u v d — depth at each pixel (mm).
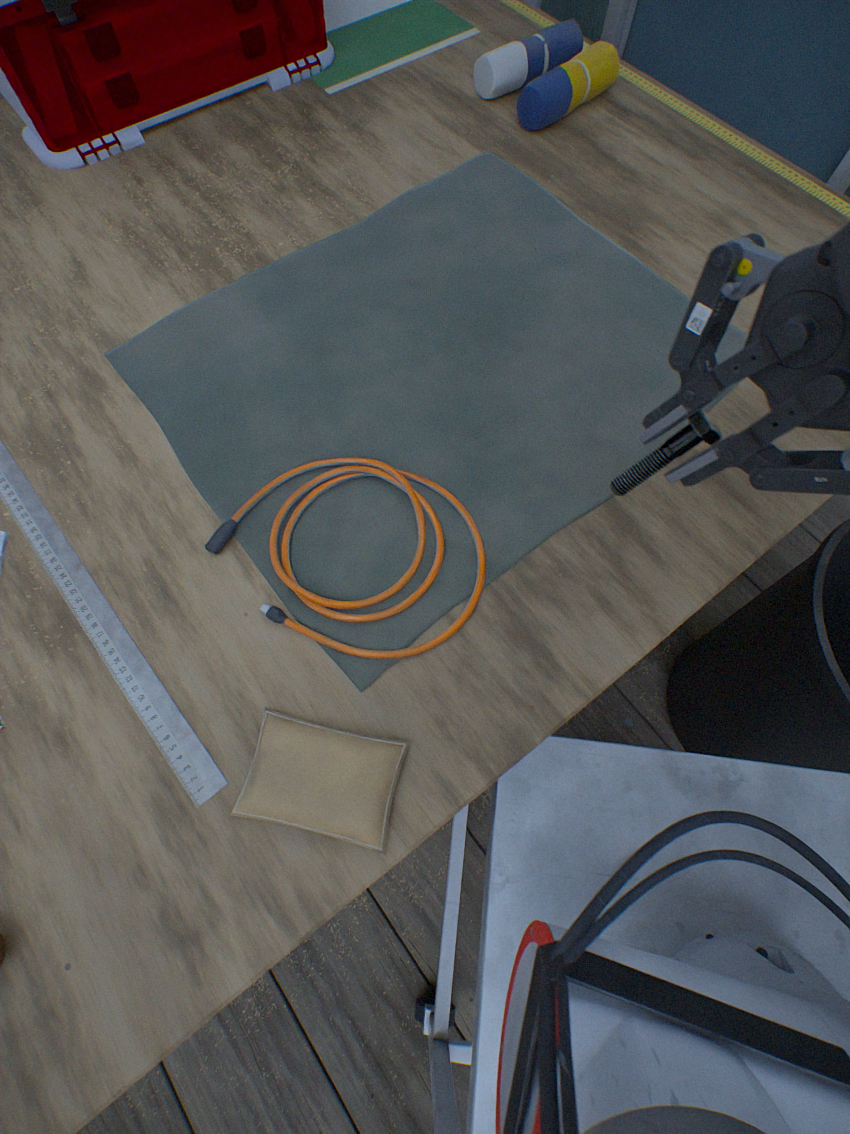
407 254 657
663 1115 216
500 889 454
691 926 443
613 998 252
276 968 1025
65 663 463
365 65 820
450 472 536
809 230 679
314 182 712
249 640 472
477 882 1082
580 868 460
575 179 717
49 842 410
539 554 504
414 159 732
